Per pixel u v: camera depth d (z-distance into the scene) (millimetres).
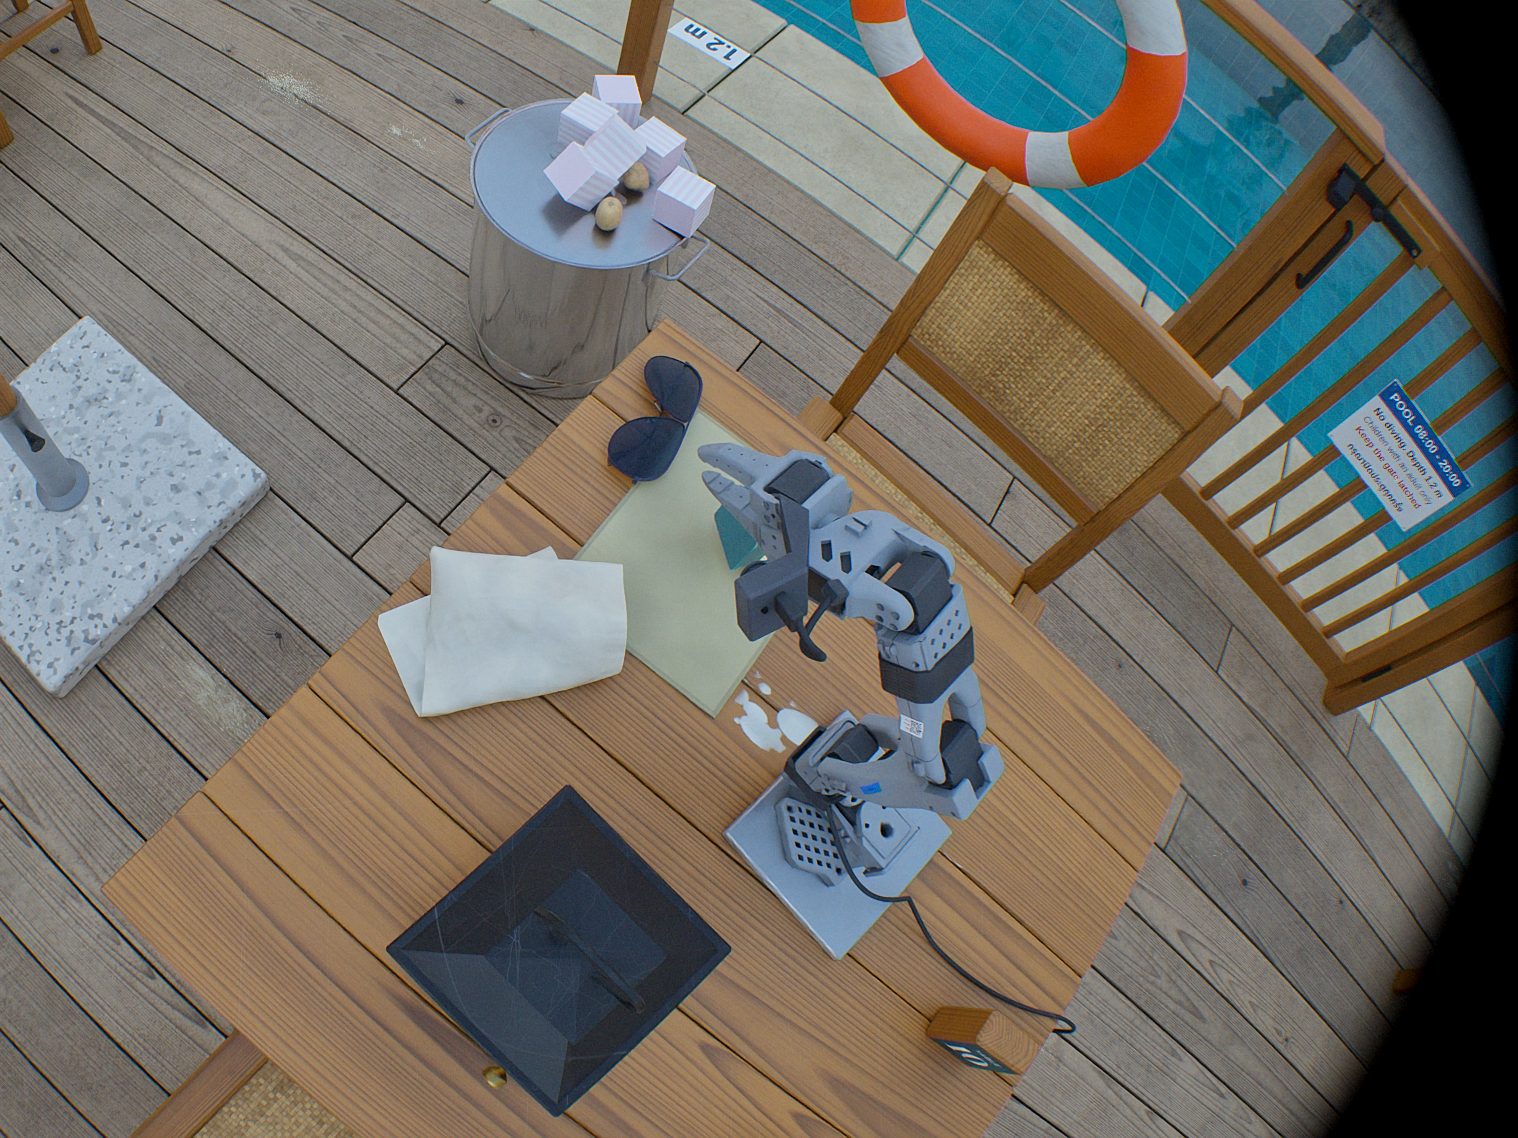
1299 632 1525
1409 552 1159
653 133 1419
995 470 1741
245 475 1624
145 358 1787
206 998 691
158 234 1907
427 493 1690
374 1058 677
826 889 720
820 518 519
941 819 742
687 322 1846
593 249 1404
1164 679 1568
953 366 1087
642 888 535
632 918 511
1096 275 860
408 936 529
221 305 1837
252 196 1949
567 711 793
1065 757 775
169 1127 887
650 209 1440
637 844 750
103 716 1519
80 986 1340
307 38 2160
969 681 514
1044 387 998
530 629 777
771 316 1861
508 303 1565
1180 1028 1276
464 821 756
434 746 779
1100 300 870
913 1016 685
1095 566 1664
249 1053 928
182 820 748
